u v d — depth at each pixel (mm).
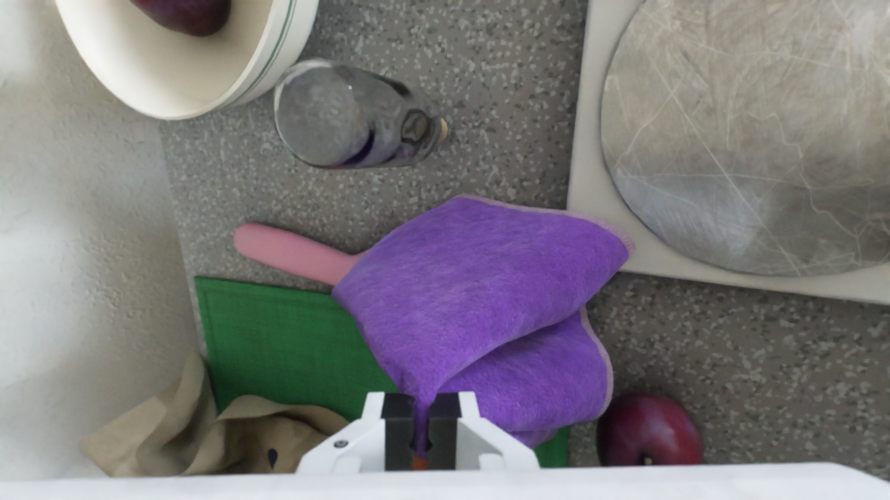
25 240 437
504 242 185
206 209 322
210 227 325
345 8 237
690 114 169
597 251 177
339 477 81
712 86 164
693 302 204
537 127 213
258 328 326
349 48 242
